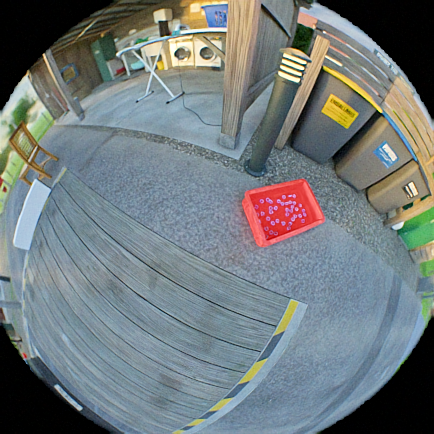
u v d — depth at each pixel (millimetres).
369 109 330
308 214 866
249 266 762
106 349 517
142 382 443
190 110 1244
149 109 1294
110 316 621
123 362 497
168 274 741
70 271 691
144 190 914
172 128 1132
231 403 395
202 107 1266
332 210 888
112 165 1002
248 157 1018
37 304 480
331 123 644
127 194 904
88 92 2107
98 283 690
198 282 731
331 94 457
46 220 819
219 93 1416
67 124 1544
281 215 861
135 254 771
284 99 419
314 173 998
